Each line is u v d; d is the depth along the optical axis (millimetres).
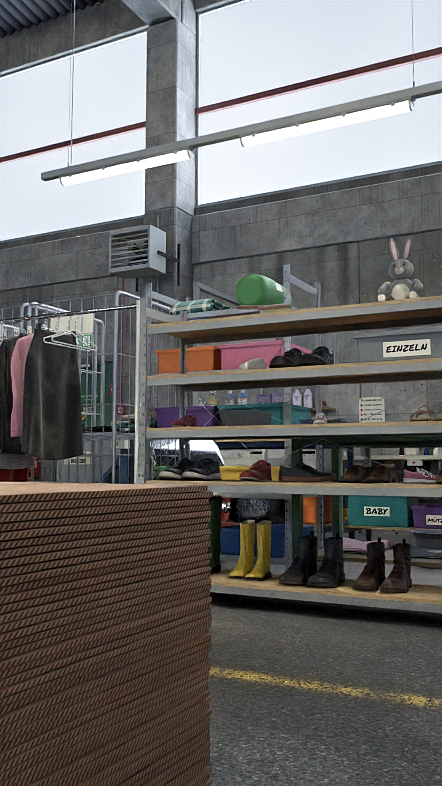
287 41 9867
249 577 3538
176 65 9997
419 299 3209
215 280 9925
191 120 10269
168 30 10096
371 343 3300
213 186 10202
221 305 4794
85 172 6325
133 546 806
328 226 9206
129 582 798
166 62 10065
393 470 3454
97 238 10865
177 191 9855
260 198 9753
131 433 4656
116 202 10951
